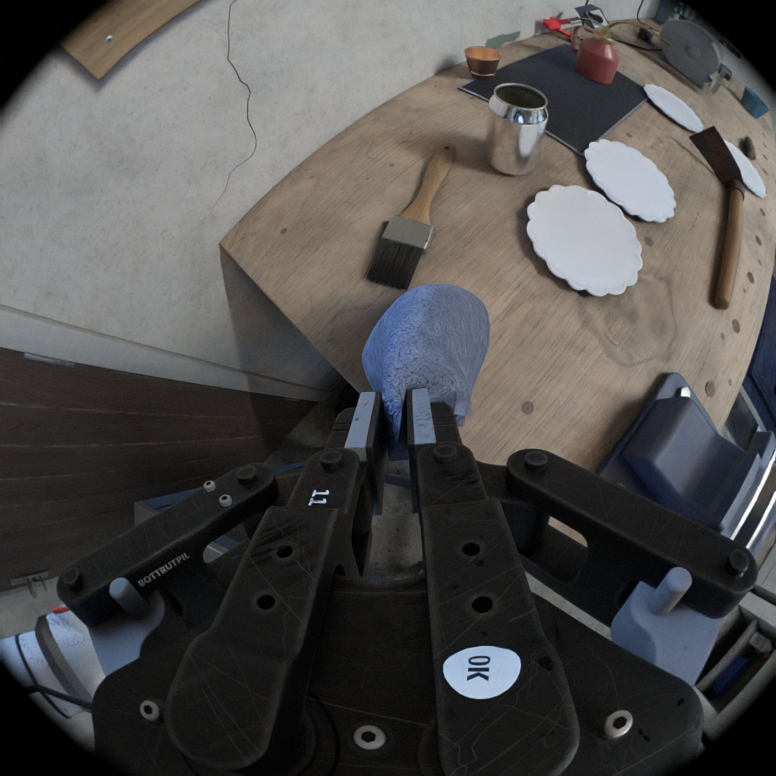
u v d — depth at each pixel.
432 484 0.061
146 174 0.227
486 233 0.333
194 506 0.056
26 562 0.308
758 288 0.259
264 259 0.372
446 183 0.346
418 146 0.358
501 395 0.315
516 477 0.060
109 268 0.269
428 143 0.357
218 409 0.727
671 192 0.286
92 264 0.243
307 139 0.358
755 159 0.253
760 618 0.529
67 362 0.280
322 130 0.361
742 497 0.150
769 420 0.689
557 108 0.332
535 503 0.057
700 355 0.279
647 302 0.297
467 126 0.352
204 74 0.178
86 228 0.207
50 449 0.318
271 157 0.344
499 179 0.337
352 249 0.354
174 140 0.221
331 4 0.176
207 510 0.055
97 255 0.242
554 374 0.309
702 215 0.286
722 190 0.278
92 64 0.069
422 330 0.129
